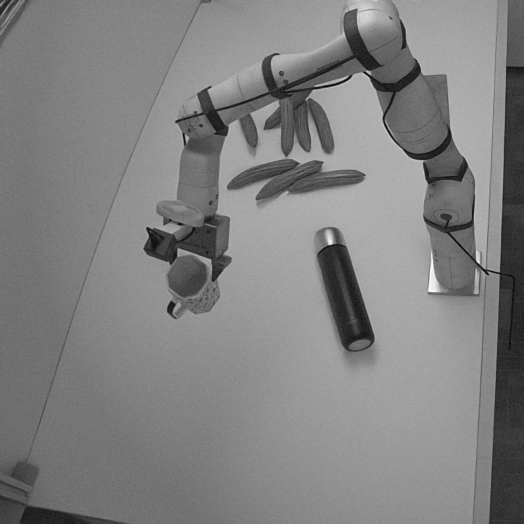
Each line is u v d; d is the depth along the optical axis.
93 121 1.640
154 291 1.587
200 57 2.097
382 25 1.023
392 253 1.653
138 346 1.495
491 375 1.463
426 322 1.541
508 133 2.844
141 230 1.698
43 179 1.421
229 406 1.412
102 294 1.579
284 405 1.417
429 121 1.202
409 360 1.484
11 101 1.288
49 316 1.434
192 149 1.132
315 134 1.886
